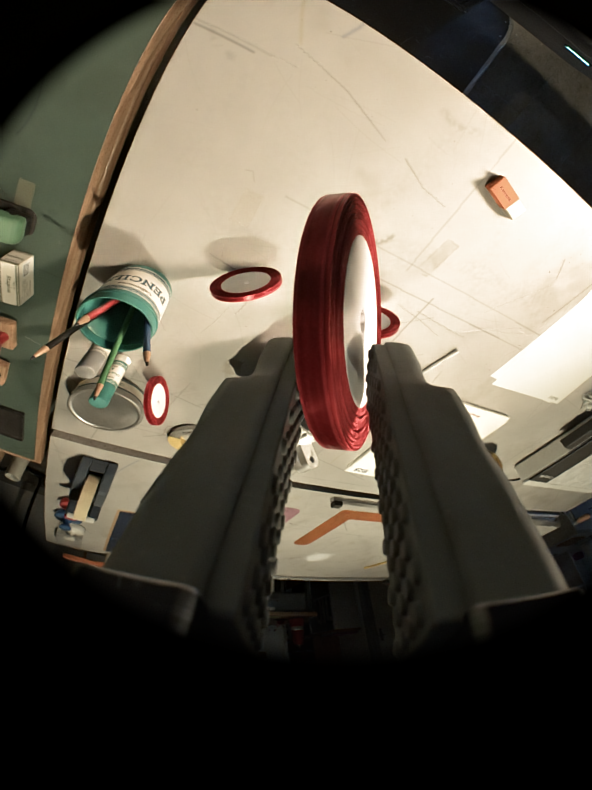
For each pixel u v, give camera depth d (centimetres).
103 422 52.0
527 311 53.1
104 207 41.1
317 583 376.7
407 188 39.0
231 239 40.1
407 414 5.8
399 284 47.0
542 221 43.7
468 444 5.1
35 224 36.8
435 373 59.2
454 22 77.0
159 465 66.7
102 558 211.2
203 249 40.4
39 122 30.6
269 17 27.2
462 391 63.3
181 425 59.6
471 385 62.6
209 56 28.6
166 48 30.0
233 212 38.2
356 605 331.4
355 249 8.9
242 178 36.1
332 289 6.6
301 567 119.6
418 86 32.5
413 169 37.8
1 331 43.5
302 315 6.4
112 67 29.0
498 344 56.8
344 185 38.0
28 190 34.7
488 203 41.3
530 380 63.8
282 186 37.2
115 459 64.1
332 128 34.2
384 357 8.1
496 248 45.4
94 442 61.9
